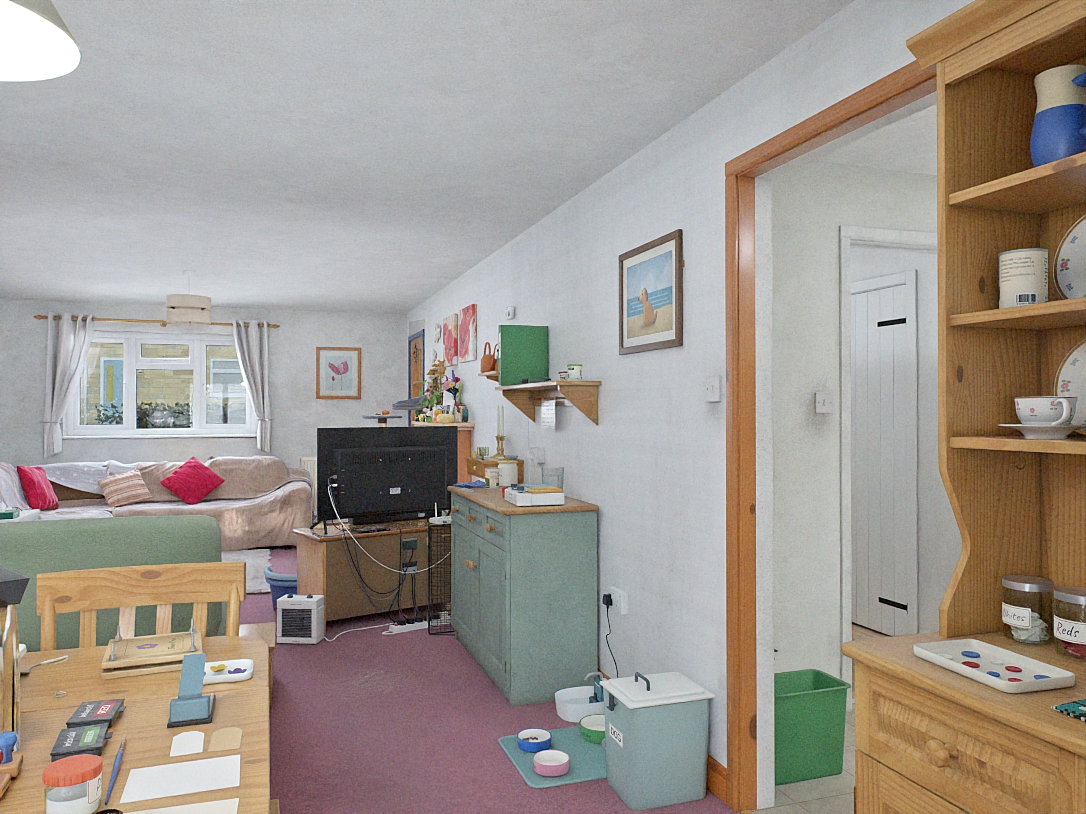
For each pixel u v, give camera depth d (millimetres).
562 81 2538
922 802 1258
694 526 2802
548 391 4207
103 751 1220
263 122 2895
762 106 2420
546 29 2191
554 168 3450
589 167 3436
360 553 4671
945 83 1442
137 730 1301
